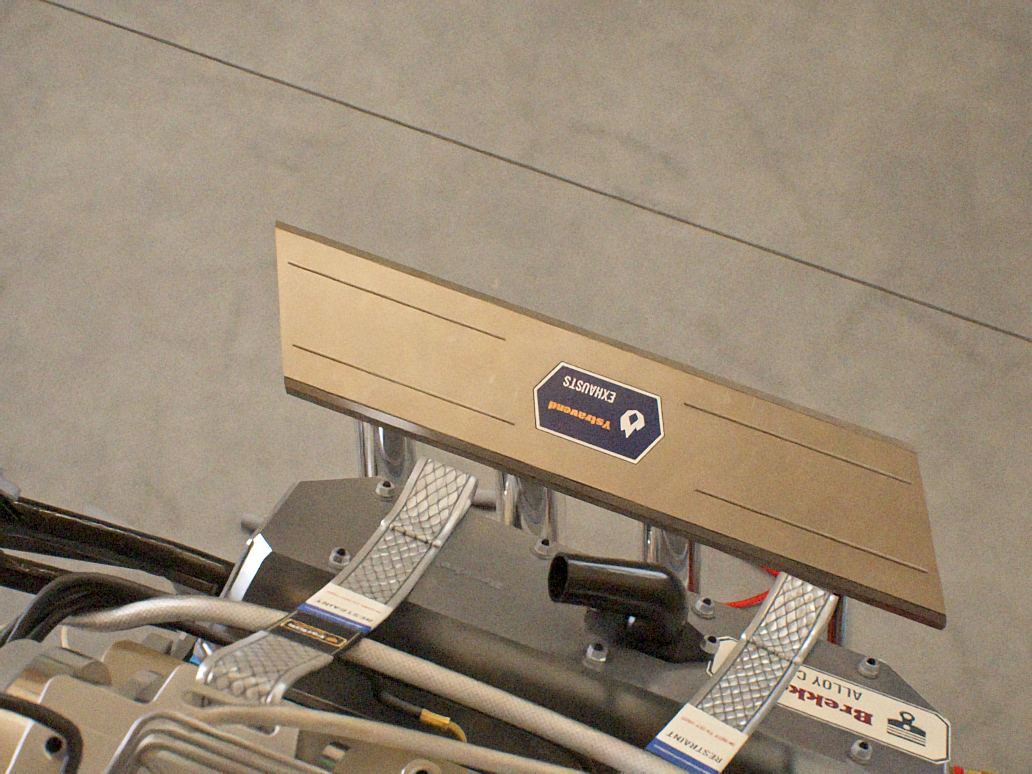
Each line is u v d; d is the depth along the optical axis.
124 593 1.164
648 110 2.380
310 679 1.254
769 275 2.305
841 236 2.326
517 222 2.320
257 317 2.265
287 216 2.313
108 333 2.252
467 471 2.205
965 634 2.154
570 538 2.180
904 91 2.401
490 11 2.424
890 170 2.360
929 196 2.349
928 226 2.334
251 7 2.416
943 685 2.132
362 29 2.409
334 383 1.435
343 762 1.004
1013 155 2.373
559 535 1.486
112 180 2.324
